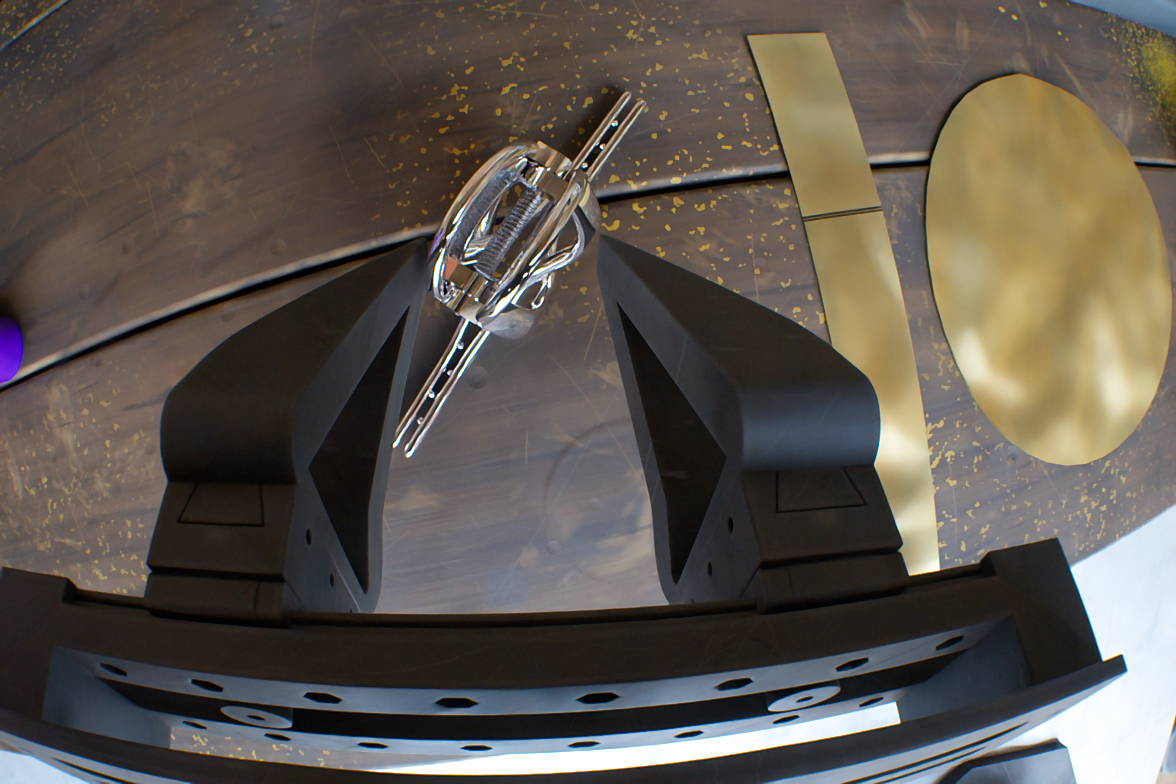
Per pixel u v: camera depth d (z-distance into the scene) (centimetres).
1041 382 18.0
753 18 16.4
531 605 17.2
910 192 17.2
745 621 6.8
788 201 16.9
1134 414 18.6
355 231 16.0
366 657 6.1
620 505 17.2
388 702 6.3
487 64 15.9
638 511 17.2
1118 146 17.7
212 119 15.2
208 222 15.5
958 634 7.0
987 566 7.5
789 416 7.7
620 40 16.1
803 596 6.9
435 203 16.1
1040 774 27.3
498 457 16.8
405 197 16.0
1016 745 27.7
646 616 7.1
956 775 26.9
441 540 16.8
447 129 16.0
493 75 15.9
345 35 15.4
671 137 16.5
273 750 16.9
